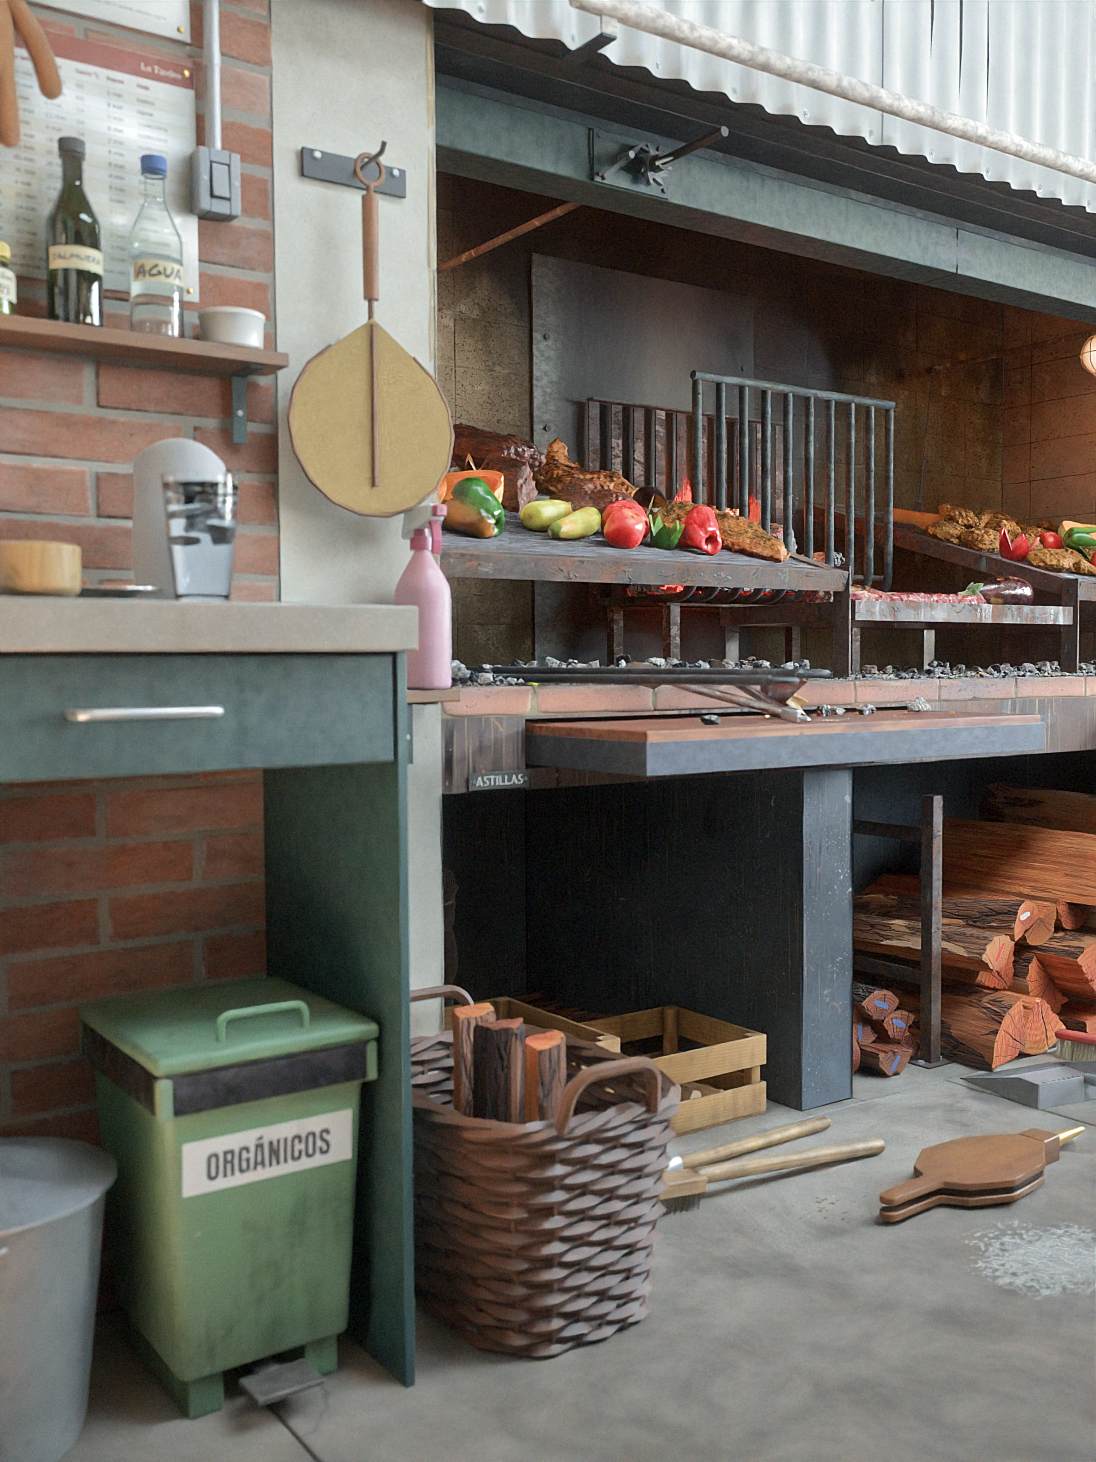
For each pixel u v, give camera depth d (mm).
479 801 3156
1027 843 3148
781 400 3811
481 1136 1563
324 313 1862
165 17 1717
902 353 4090
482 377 3243
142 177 1708
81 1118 1714
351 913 1625
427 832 1989
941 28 2447
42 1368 1381
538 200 3316
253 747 1416
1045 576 3174
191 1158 1450
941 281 2911
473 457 2907
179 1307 1462
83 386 1682
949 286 2951
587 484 2777
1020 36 2582
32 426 1648
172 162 1729
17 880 1659
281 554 1840
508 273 3276
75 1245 1401
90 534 1693
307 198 1842
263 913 1846
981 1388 1546
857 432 3992
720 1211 2049
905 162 2561
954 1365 1597
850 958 2565
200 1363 1478
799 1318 1713
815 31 2267
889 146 2481
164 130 1722
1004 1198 2053
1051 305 3114
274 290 1822
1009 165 2556
